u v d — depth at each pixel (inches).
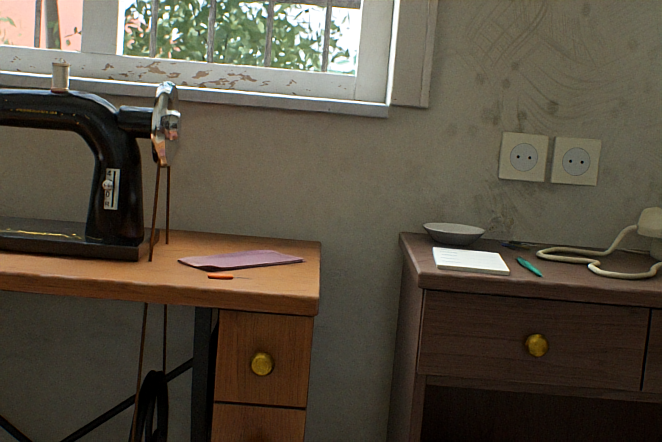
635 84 66.56
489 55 66.21
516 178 66.96
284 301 49.77
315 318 68.76
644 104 66.76
